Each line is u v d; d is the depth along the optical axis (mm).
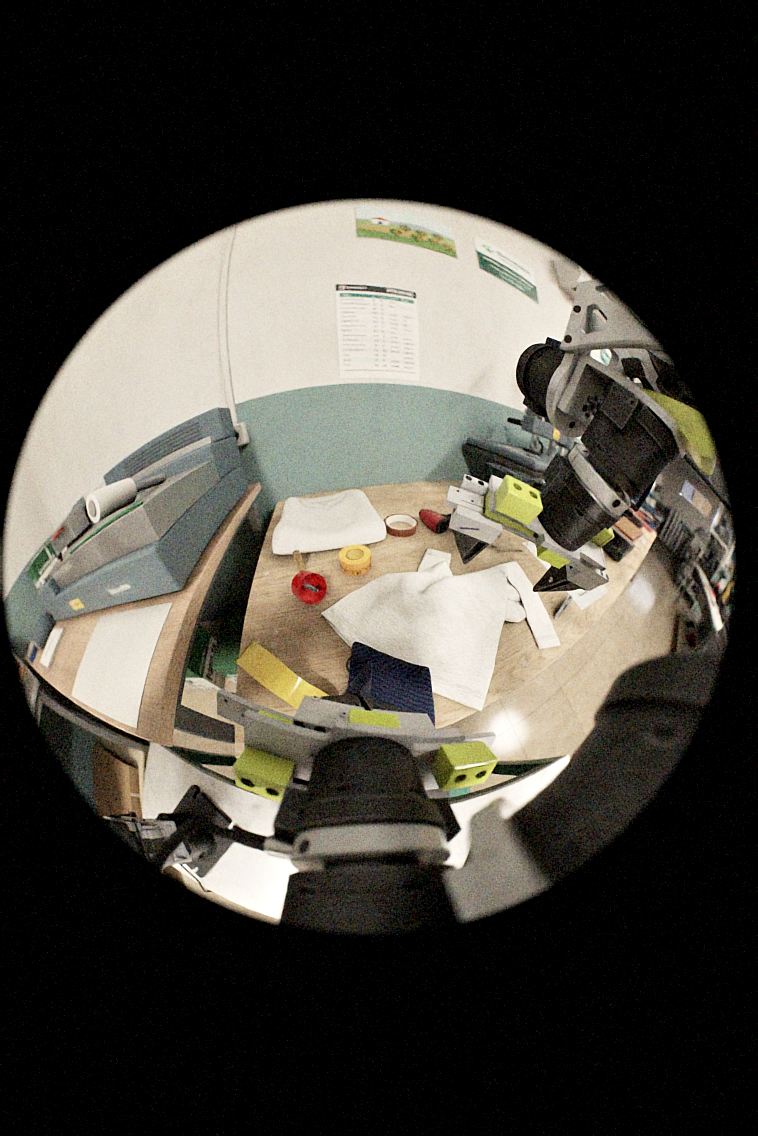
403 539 512
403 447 742
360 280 233
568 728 555
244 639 307
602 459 55
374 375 528
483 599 325
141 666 147
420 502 681
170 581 225
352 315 348
